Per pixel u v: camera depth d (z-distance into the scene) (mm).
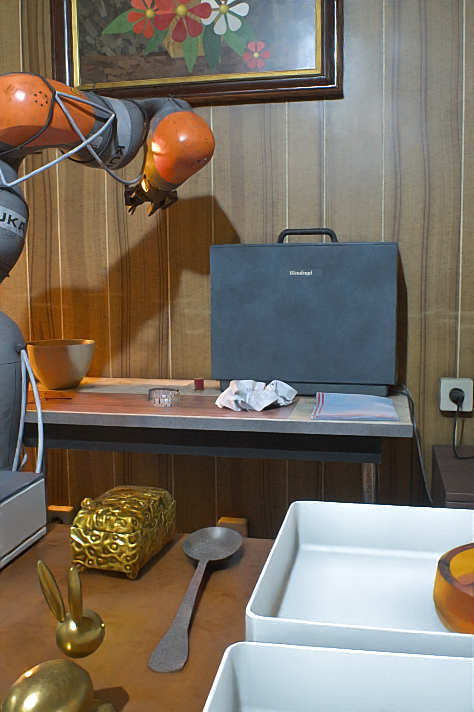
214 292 1708
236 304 1699
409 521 647
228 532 692
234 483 1999
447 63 1749
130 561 603
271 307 1679
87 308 2028
